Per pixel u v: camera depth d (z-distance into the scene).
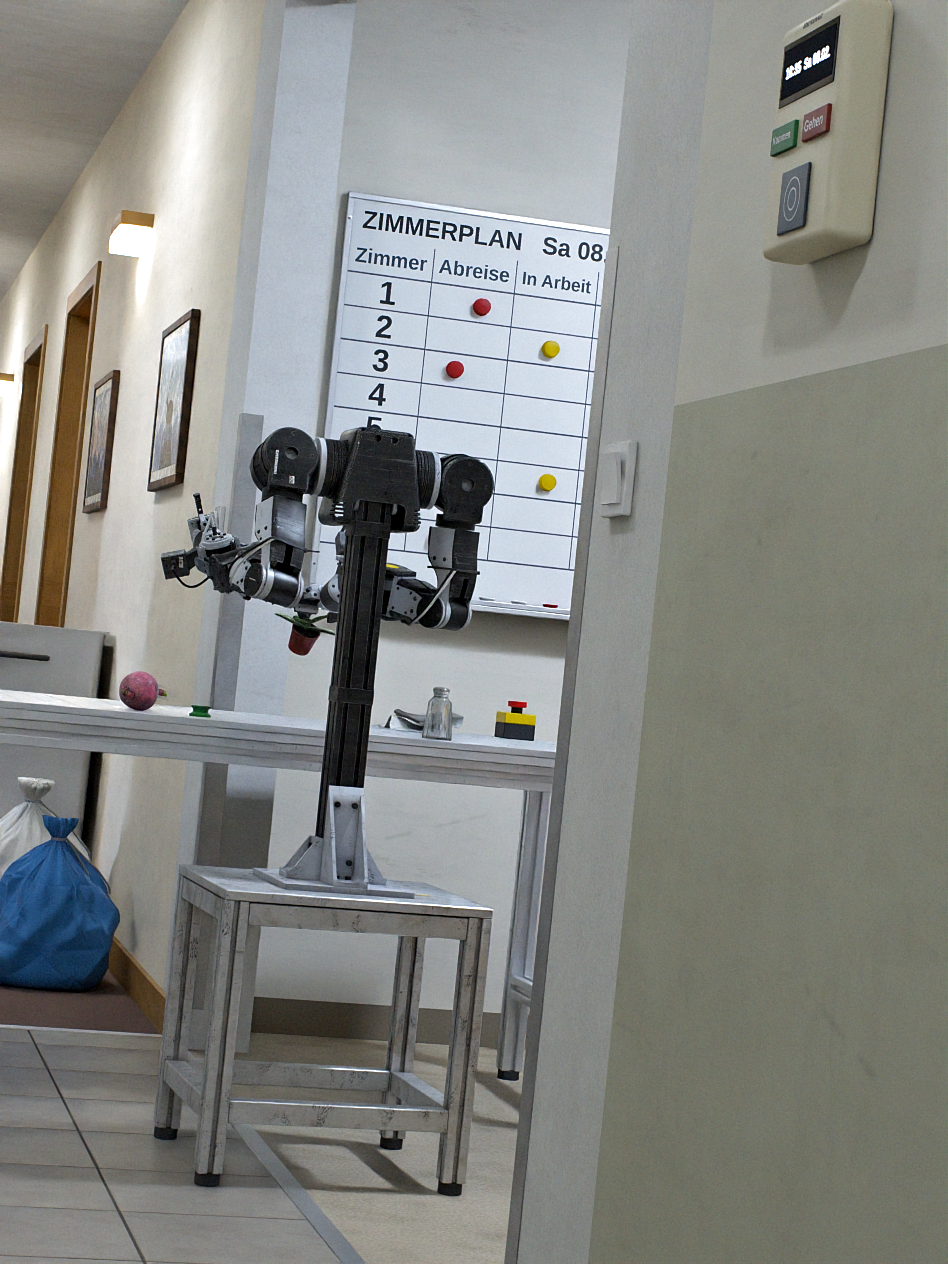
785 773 2.265
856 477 2.177
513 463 5.919
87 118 8.993
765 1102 2.233
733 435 2.484
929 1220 1.898
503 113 5.920
